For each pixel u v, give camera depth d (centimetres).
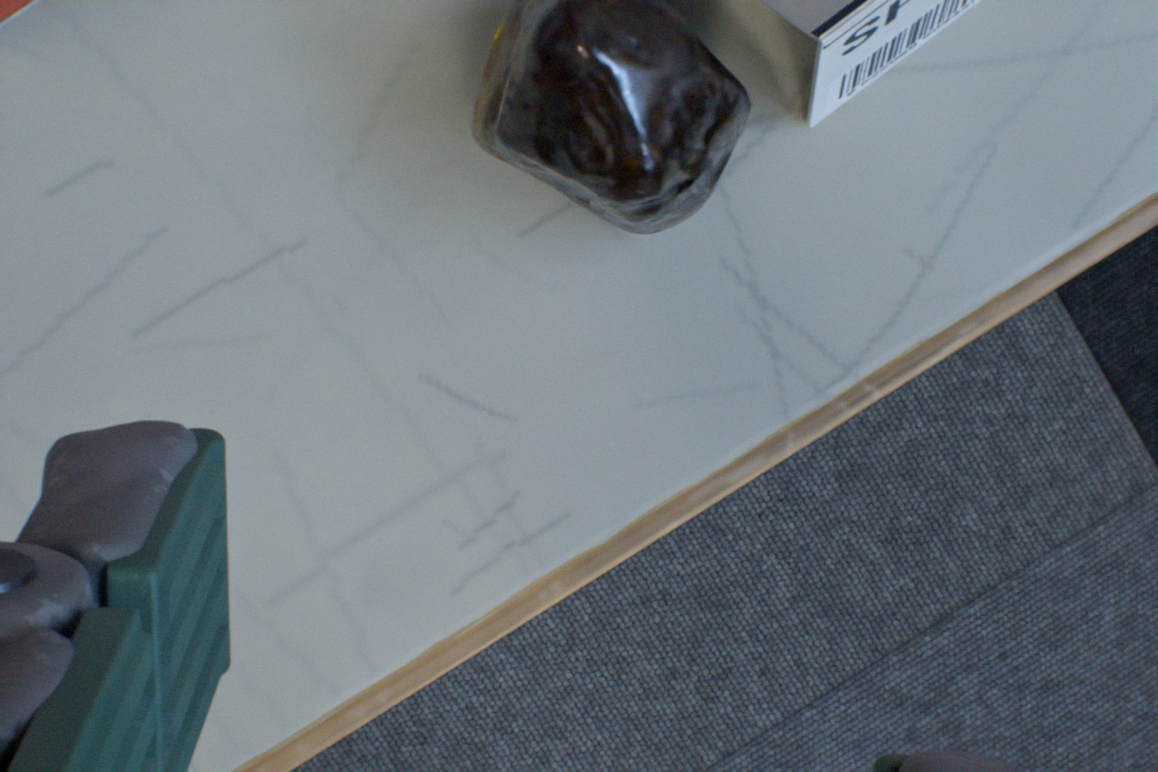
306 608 45.1
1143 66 45.9
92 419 44.2
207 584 22.1
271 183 44.1
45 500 21.6
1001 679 144.1
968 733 144.2
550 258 44.9
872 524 142.1
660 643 141.3
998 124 45.7
